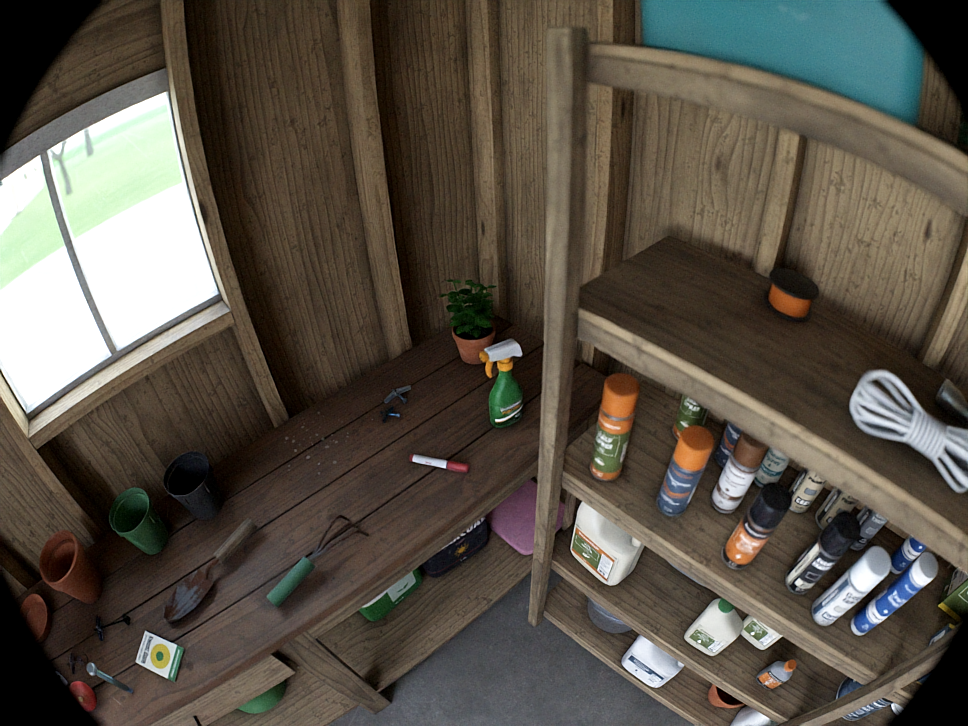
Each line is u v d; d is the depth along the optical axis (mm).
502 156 1306
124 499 843
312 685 1190
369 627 1373
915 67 245
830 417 537
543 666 1446
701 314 725
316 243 1129
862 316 759
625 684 1360
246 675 709
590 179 1136
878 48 264
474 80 1177
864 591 550
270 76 825
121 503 835
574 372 1300
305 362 1267
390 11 922
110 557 817
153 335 890
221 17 663
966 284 482
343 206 1134
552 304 731
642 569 1206
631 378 855
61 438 777
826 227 745
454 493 1015
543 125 1149
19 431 616
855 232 698
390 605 1397
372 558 891
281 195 999
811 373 606
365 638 1340
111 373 797
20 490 695
